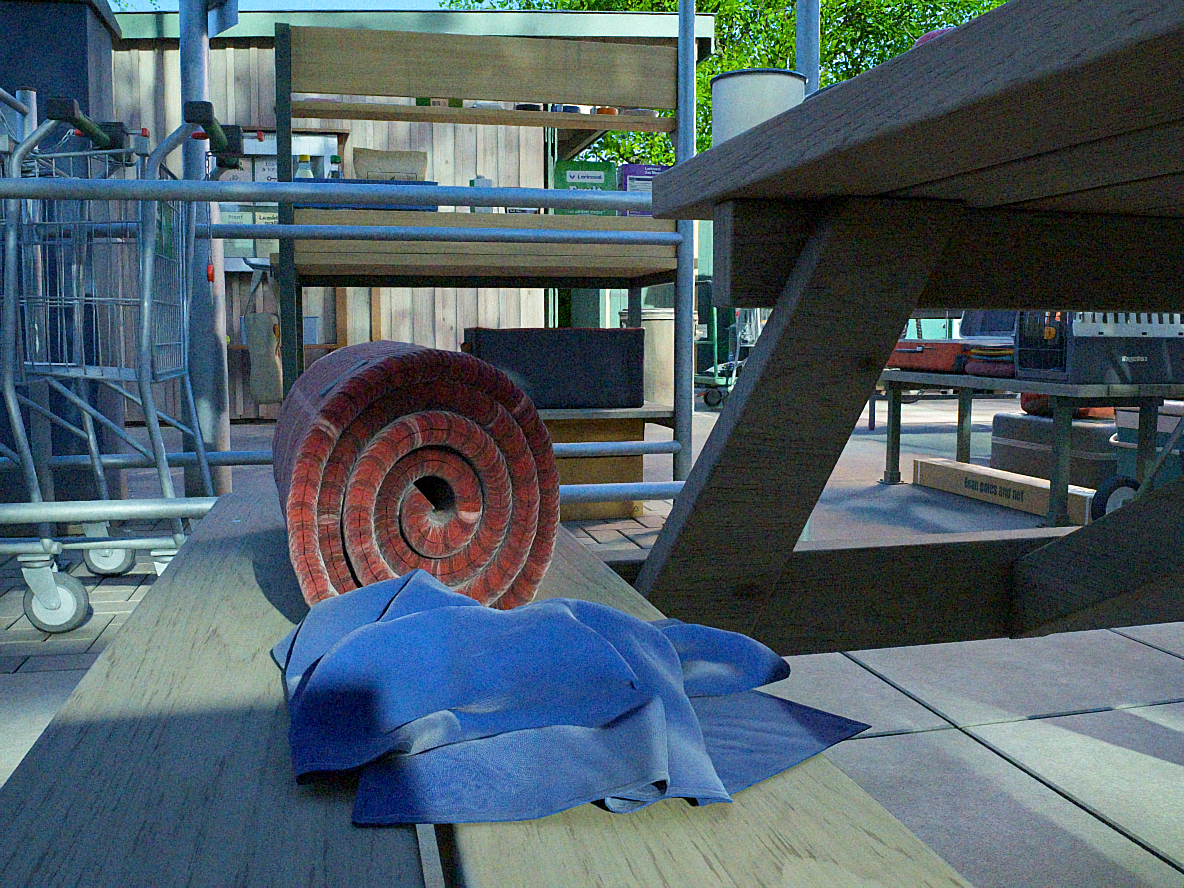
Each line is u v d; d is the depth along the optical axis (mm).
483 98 2964
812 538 3054
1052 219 932
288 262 2871
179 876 280
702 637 432
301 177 3101
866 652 1963
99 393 3085
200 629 518
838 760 1464
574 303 12310
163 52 6478
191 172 3259
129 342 6621
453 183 6983
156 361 2162
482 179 3033
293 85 2843
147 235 2000
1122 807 1300
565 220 3056
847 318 848
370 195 1964
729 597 850
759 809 322
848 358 852
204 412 3318
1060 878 1132
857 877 281
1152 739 1521
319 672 369
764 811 321
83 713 401
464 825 313
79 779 341
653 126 3149
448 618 389
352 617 449
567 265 3059
